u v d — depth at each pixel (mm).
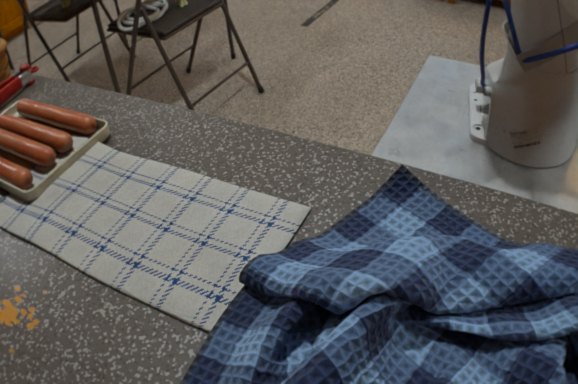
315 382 264
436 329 321
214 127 521
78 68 2740
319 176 451
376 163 459
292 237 399
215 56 2648
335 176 449
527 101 615
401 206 411
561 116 613
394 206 412
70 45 3027
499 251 322
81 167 477
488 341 308
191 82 2456
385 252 326
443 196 420
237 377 295
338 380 268
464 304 310
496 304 307
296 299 322
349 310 312
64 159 491
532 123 627
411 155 693
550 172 645
